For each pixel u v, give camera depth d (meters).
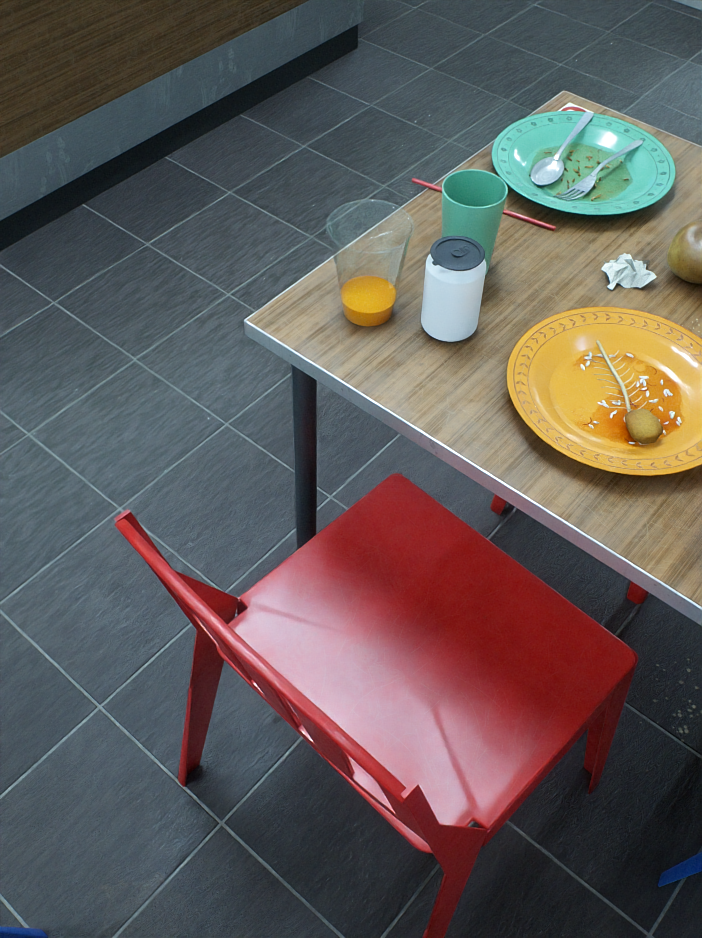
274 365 2.092
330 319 1.083
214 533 1.802
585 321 1.055
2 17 2.005
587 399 0.999
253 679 0.907
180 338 2.146
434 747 1.083
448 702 1.119
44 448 1.938
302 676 1.138
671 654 1.641
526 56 2.985
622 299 1.108
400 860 1.419
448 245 1.002
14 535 1.797
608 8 3.204
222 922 1.362
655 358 1.036
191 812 1.464
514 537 1.798
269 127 2.712
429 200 1.231
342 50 2.962
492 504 1.830
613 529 0.896
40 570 1.749
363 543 1.262
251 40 2.613
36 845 1.430
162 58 2.405
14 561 1.759
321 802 1.475
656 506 0.914
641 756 1.523
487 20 3.141
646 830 1.448
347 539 1.265
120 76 2.332
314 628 1.181
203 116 2.644
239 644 0.729
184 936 1.350
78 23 2.158
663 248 1.170
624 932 1.354
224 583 1.730
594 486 0.930
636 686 1.602
